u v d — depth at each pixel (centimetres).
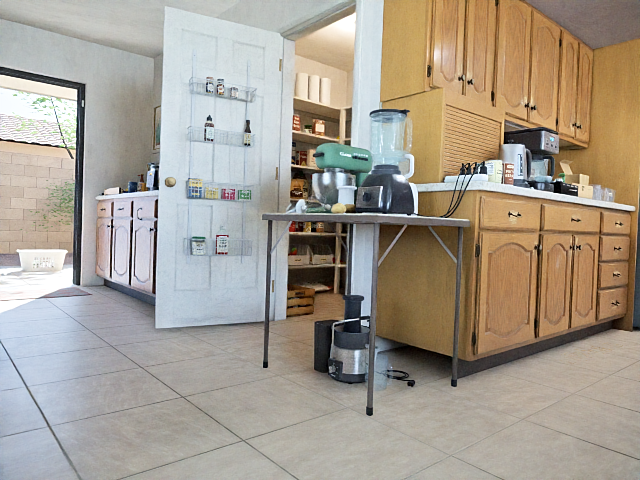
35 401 173.0
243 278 315.8
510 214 221.6
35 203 873.1
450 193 217.8
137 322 312.1
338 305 407.9
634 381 222.4
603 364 250.0
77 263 468.4
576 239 275.2
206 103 300.5
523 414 177.0
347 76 525.9
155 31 432.3
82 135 467.0
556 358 258.7
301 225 473.9
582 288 284.5
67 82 456.5
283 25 319.0
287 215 207.2
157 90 496.4
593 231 291.8
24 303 365.5
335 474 129.4
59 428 151.6
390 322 244.6
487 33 260.6
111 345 253.1
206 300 304.5
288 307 374.1
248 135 305.8
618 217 319.9
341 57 481.9
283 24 319.0
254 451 140.8
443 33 234.5
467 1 247.9
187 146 295.9
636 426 169.5
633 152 339.1
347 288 258.1
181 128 294.6
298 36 326.4
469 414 175.2
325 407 177.0
